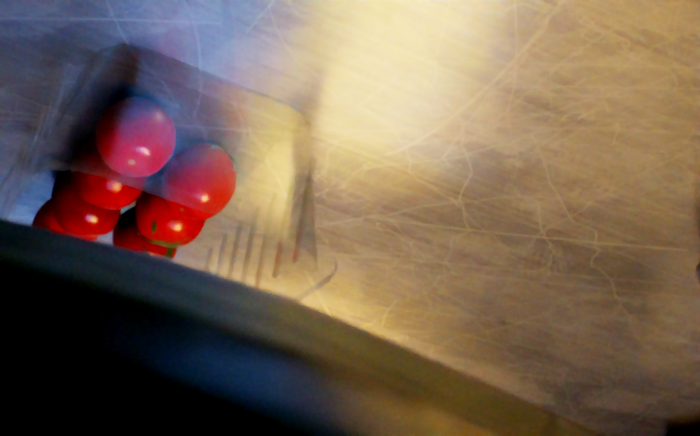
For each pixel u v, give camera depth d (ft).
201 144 1.440
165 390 0.173
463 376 0.225
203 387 0.175
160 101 1.393
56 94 1.415
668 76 1.201
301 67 1.283
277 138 1.434
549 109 1.288
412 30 1.191
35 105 1.447
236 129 1.428
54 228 1.597
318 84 1.309
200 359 0.178
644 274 1.633
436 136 1.375
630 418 2.210
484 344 1.970
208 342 0.181
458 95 1.288
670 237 1.522
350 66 1.267
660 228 1.503
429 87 1.282
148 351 0.177
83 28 1.276
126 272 0.203
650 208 1.459
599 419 2.243
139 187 1.450
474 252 1.648
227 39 1.254
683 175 1.375
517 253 1.631
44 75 1.378
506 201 1.496
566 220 1.520
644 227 1.507
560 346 1.928
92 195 1.429
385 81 1.284
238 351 0.182
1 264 0.186
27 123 1.492
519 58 1.209
